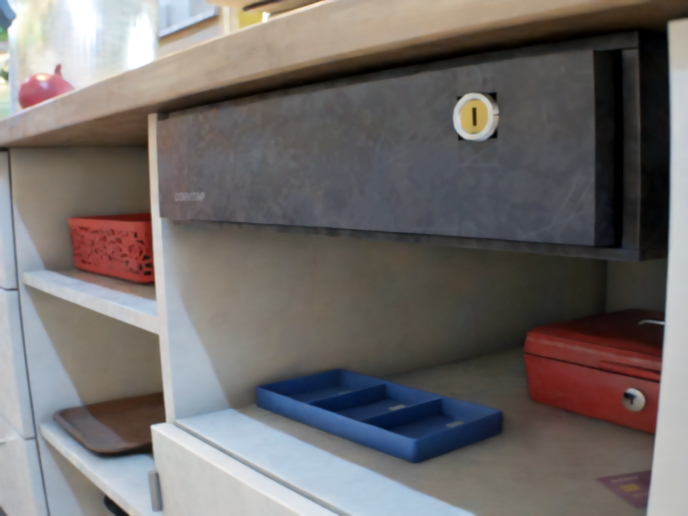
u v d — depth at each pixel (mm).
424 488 491
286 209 448
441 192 347
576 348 627
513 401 685
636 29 282
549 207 300
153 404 1150
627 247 292
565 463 526
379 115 373
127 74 570
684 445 254
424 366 822
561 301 959
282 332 704
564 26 281
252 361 688
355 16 351
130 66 1059
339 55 364
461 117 329
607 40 285
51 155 1030
